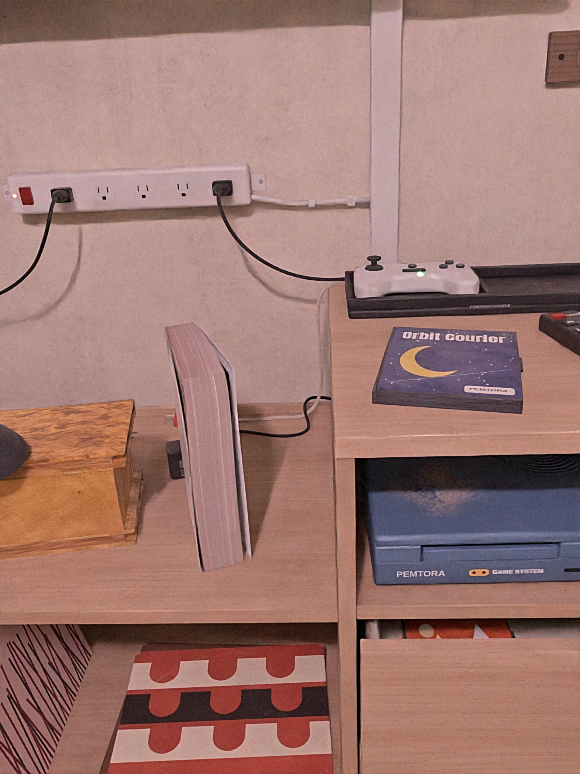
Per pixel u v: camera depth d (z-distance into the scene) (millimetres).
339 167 981
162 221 1024
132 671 1138
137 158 987
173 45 923
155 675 1128
